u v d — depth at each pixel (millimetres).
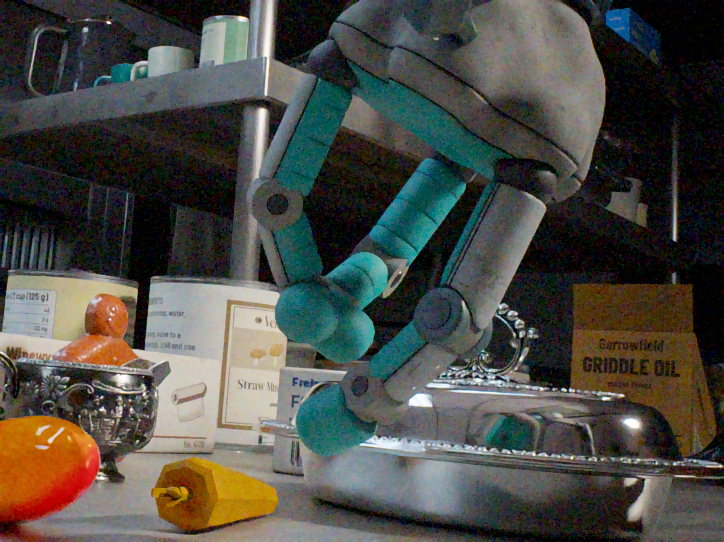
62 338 1211
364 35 426
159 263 10962
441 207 484
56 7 5345
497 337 8280
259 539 463
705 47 4982
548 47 409
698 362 2103
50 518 470
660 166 7345
